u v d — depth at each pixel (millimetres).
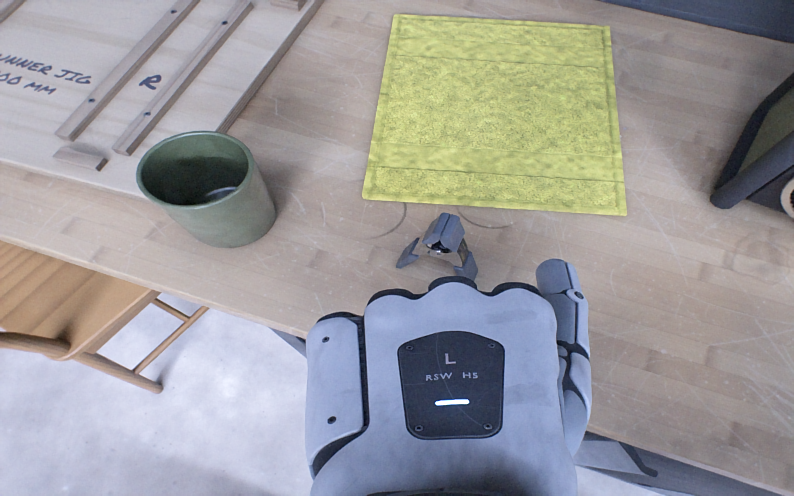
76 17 572
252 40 558
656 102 546
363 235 474
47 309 947
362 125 530
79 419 1287
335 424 141
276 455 1253
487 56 568
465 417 135
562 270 222
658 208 489
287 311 442
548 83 551
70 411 1295
